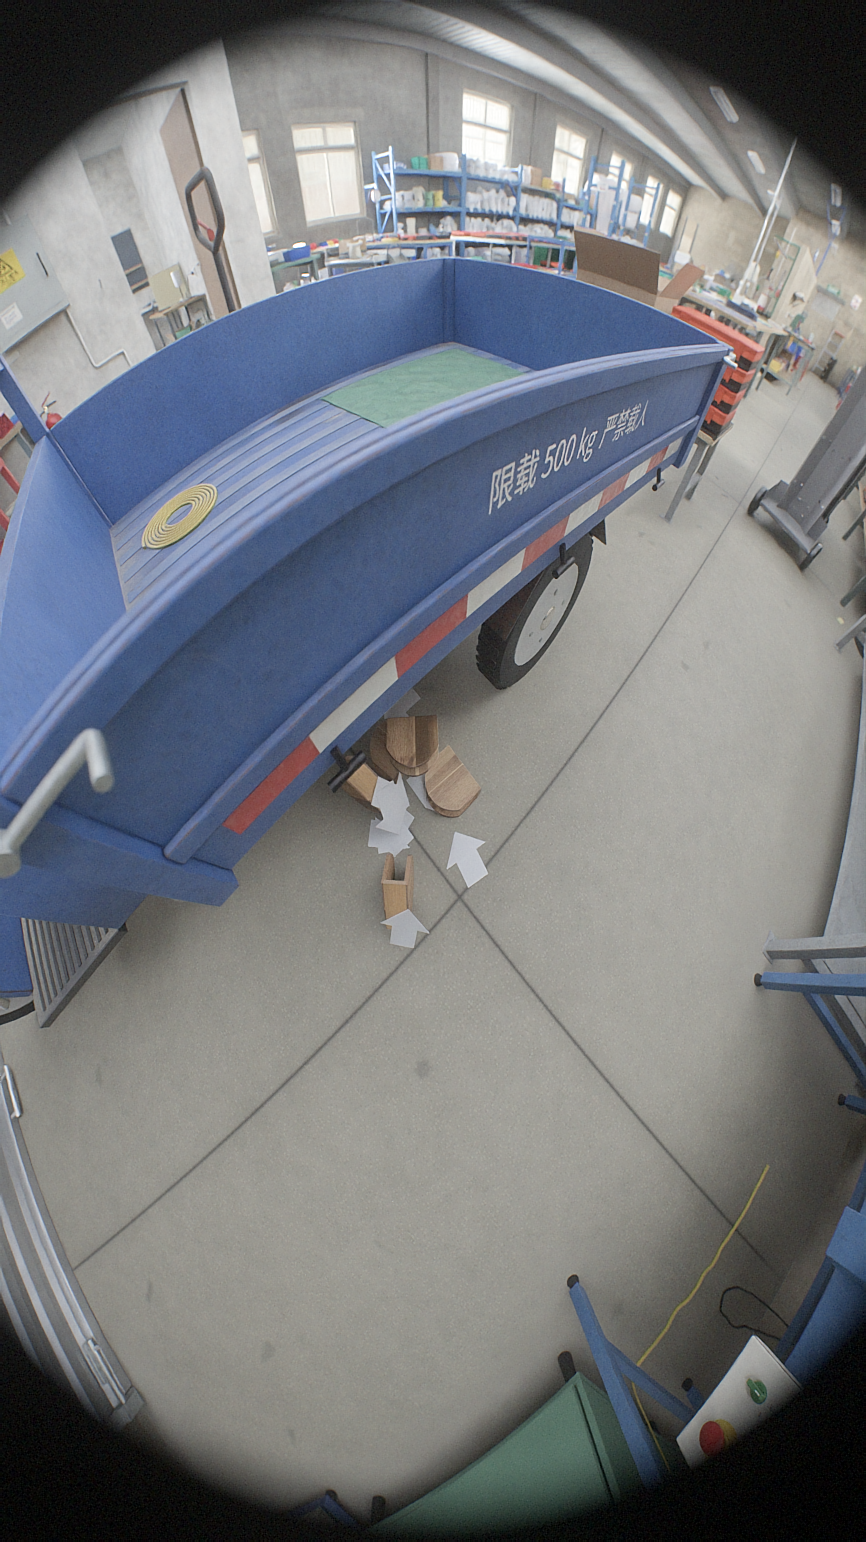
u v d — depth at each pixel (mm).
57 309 948
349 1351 467
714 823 942
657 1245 537
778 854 890
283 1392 398
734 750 1029
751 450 2021
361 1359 458
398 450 205
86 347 1263
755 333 3104
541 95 2812
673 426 561
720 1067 693
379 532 259
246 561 180
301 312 681
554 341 792
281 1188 638
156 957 842
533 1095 724
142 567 590
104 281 1089
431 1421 379
